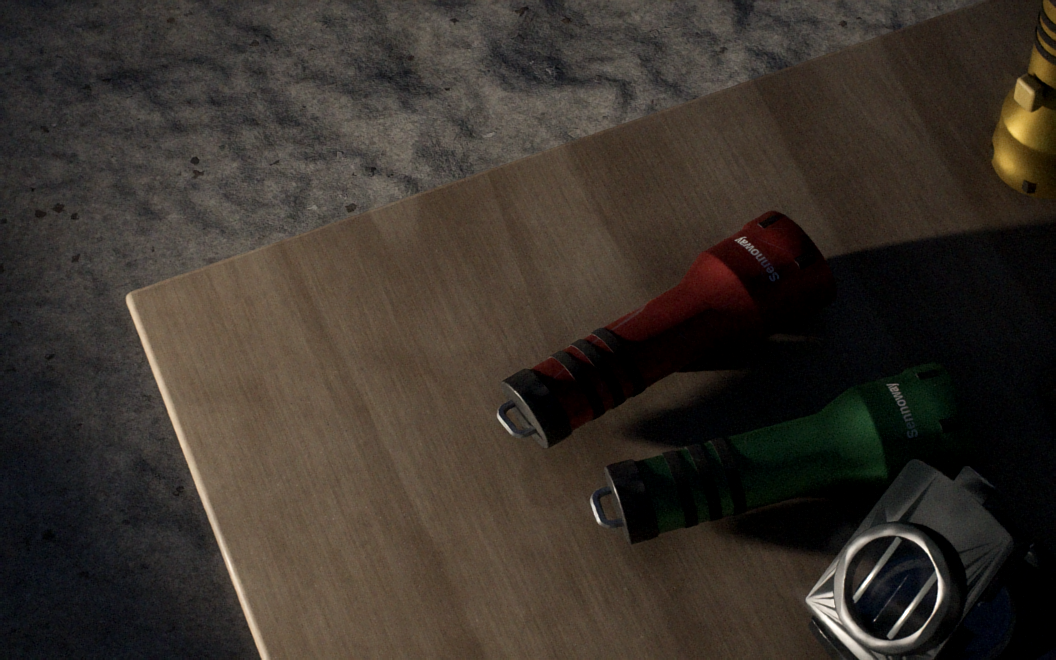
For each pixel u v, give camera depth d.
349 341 0.912
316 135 1.888
